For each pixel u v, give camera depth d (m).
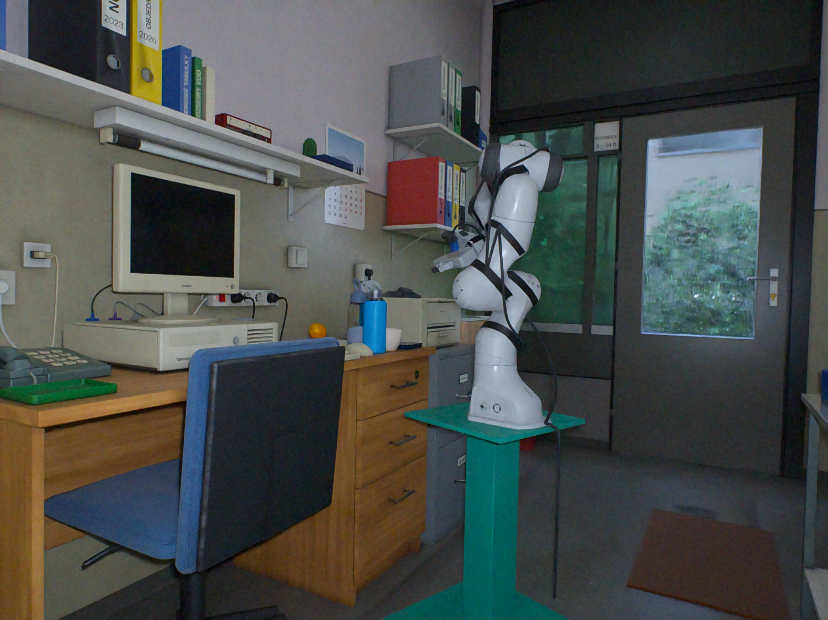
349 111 2.453
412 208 2.661
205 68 1.564
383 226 2.722
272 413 1.135
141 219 1.292
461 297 1.381
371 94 2.600
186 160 1.488
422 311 2.063
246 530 1.110
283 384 1.154
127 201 1.260
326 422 1.302
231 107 1.869
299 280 2.200
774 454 2.918
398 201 2.700
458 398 2.174
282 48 2.072
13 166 1.302
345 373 1.614
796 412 2.882
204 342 1.284
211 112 1.581
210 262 1.470
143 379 1.118
